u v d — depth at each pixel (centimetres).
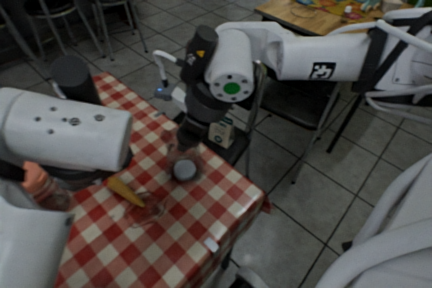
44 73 210.0
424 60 31.3
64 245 23.1
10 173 23.6
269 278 123.2
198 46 36.9
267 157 171.0
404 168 169.6
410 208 9.2
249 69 36.8
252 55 44.4
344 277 8.2
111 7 272.1
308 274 125.0
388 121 198.8
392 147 181.3
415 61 32.6
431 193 9.2
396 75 35.3
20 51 232.4
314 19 141.2
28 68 224.8
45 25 236.2
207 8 321.0
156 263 56.7
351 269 8.1
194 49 37.6
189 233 61.3
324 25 136.9
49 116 22.9
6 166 22.9
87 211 63.9
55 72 24.2
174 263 56.8
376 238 7.8
